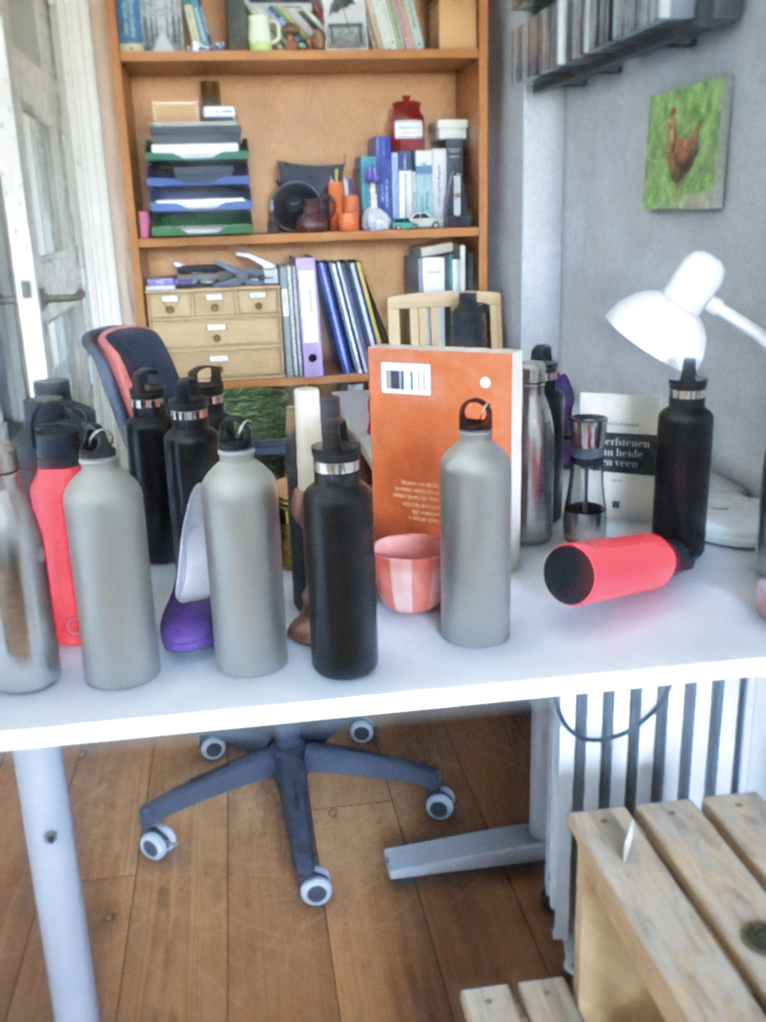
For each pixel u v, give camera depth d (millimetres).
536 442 1386
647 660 1061
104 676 1027
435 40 2560
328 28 2464
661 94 1868
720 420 1765
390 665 1068
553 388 1467
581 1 1899
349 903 1788
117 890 1841
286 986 1600
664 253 1945
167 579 1342
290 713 995
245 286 2610
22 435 1192
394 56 2496
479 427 1050
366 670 1033
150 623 1039
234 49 2448
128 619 1014
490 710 2458
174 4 2420
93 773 2233
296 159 2792
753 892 1047
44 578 1014
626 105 2076
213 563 1024
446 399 1301
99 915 1777
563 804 1490
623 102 2090
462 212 2672
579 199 2392
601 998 1242
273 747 2028
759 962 951
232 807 2088
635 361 2125
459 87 2755
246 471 1000
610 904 1101
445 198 2725
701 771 1459
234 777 1973
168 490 1294
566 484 1739
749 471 1676
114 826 2036
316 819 2038
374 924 1733
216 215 2799
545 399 1394
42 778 1271
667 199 1866
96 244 2782
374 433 1368
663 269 1954
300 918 1754
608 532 1478
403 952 1666
